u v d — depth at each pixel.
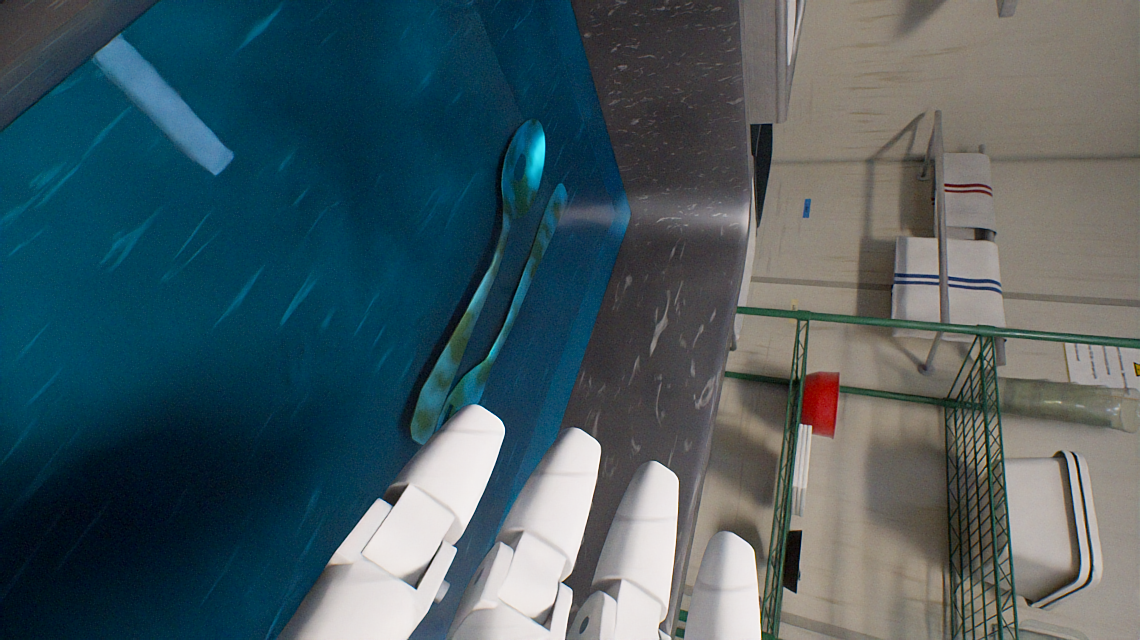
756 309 1.745
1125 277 1.947
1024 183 2.271
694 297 0.419
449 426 0.101
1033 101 2.139
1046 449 1.718
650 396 0.380
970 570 1.492
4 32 0.133
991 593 1.557
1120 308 1.893
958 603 1.564
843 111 2.398
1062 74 2.034
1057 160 2.290
